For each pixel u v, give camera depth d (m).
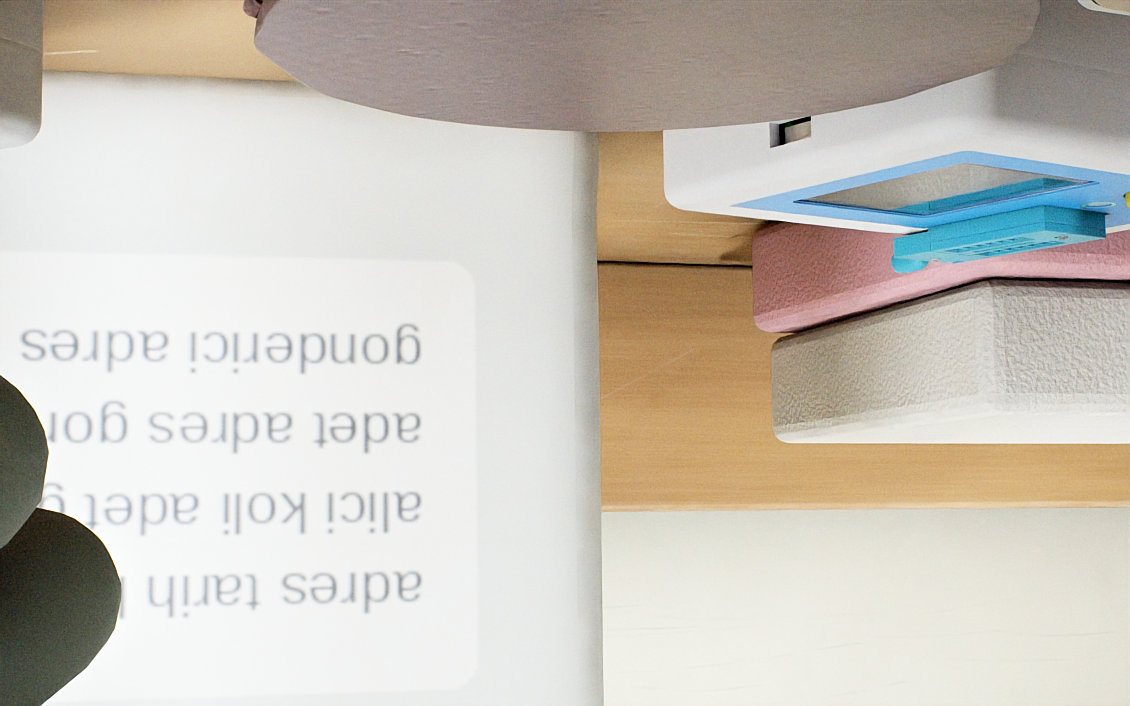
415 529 0.314
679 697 0.550
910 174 0.278
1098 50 0.265
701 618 0.554
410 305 0.317
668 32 0.218
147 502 0.304
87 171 0.306
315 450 0.311
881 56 0.231
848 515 0.572
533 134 0.323
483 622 0.315
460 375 0.318
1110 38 0.267
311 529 0.309
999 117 0.252
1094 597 0.595
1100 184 0.288
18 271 0.303
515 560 0.316
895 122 0.259
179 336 0.307
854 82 0.244
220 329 0.309
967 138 0.253
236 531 0.307
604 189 0.419
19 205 0.304
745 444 0.534
